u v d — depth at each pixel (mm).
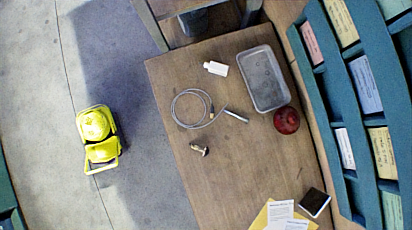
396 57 335
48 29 1840
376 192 497
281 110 854
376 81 409
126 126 1812
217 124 912
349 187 702
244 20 1123
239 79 918
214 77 918
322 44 565
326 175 878
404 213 397
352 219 662
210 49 922
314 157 908
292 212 899
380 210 493
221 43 923
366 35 393
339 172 678
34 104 1817
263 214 900
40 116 1814
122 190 1795
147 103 1817
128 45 1833
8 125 1811
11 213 1666
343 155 666
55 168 1799
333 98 664
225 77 918
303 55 692
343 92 543
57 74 1826
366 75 469
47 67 1828
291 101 915
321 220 899
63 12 1845
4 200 1547
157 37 956
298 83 897
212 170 907
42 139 1807
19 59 1832
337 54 515
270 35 924
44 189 1793
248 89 882
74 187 1794
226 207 902
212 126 912
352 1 394
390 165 460
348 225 770
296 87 929
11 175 1795
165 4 878
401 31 336
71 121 1813
